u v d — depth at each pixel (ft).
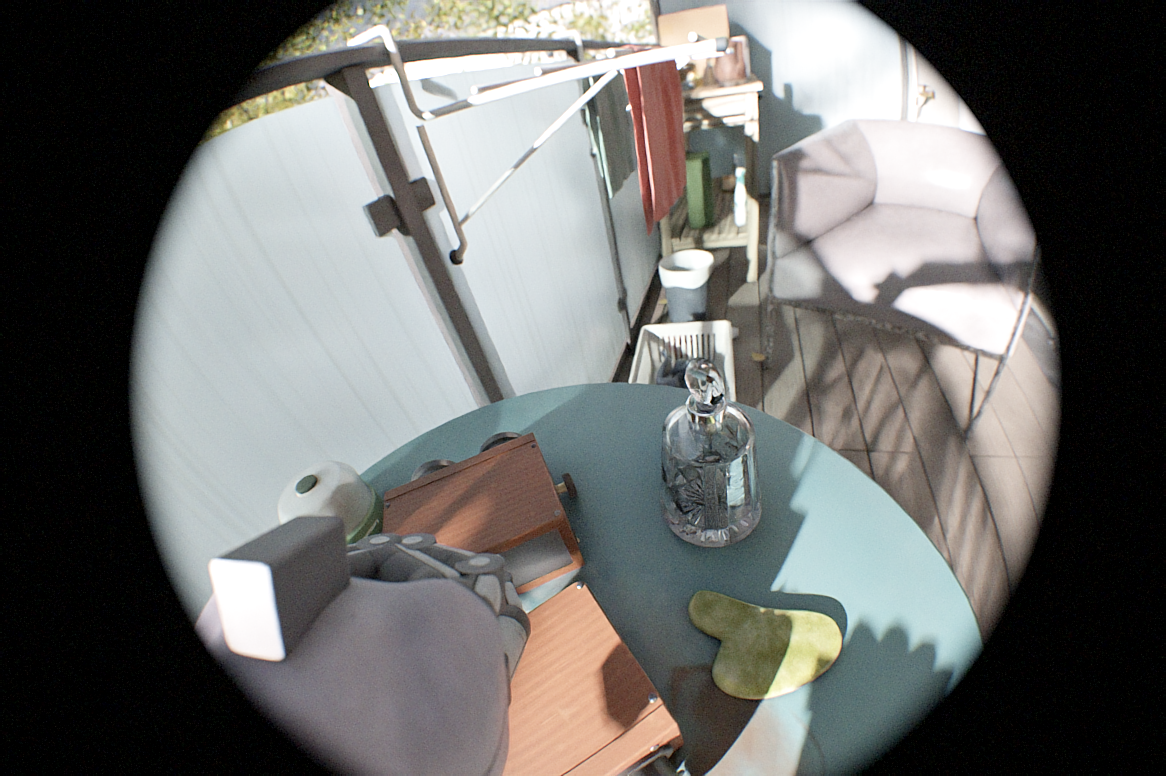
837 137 3.793
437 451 1.369
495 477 0.935
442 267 2.024
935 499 3.091
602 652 0.604
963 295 2.875
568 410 1.395
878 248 3.381
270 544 0.250
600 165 3.040
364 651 0.257
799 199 3.534
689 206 6.324
